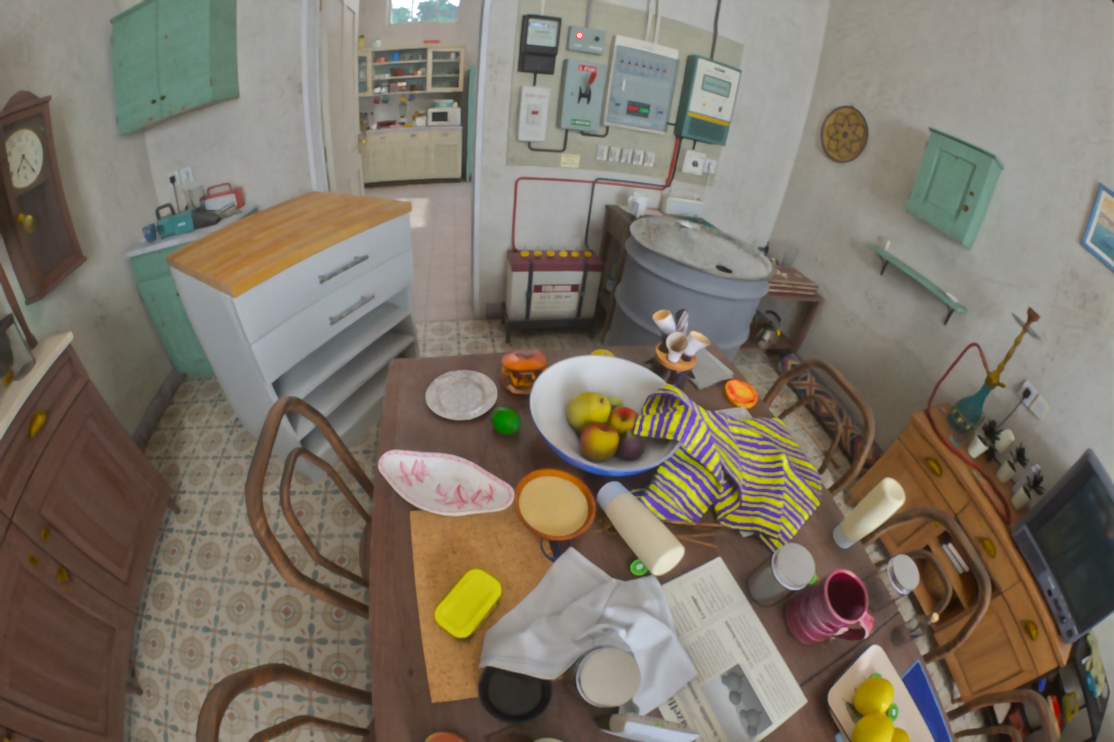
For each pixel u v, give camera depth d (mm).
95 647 412
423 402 771
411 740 319
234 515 1184
